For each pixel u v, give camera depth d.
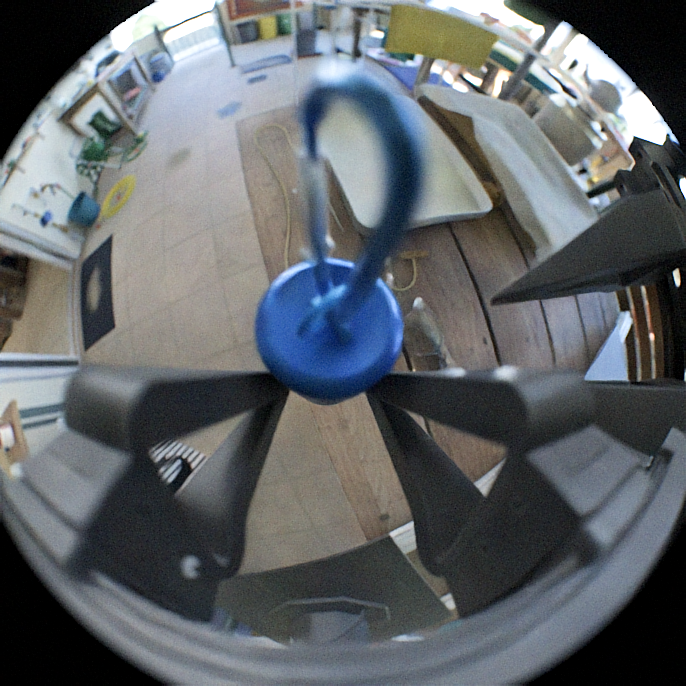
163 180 1.008
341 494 0.981
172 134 1.029
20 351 0.797
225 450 0.056
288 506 0.962
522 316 0.285
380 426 0.079
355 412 0.265
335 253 0.273
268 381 0.070
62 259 0.802
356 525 0.974
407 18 0.147
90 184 0.907
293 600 0.203
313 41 0.956
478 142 0.252
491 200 0.280
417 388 0.053
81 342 0.916
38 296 0.867
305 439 0.988
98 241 0.955
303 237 0.272
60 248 0.722
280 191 0.274
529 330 0.285
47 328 0.876
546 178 0.303
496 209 0.294
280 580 0.208
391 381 0.069
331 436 0.262
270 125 0.280
